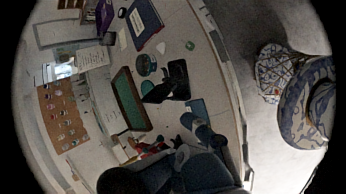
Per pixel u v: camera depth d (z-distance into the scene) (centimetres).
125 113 58.8
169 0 25.5
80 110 157.5
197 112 30.2
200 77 27.7
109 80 171.0
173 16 26.7
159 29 29.7
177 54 29.8
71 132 123.1
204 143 9.2
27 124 52.0
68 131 124.8
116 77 51.9
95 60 49.2
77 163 117.5
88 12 122.2
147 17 30.2
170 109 37.3
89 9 123.3
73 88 153.5
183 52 28.5
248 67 87.0
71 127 132.1
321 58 8.2
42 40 98.4
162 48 31.6
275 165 78.6
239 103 89.3
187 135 36.0
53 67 370.7
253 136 97.3
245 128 87.0
